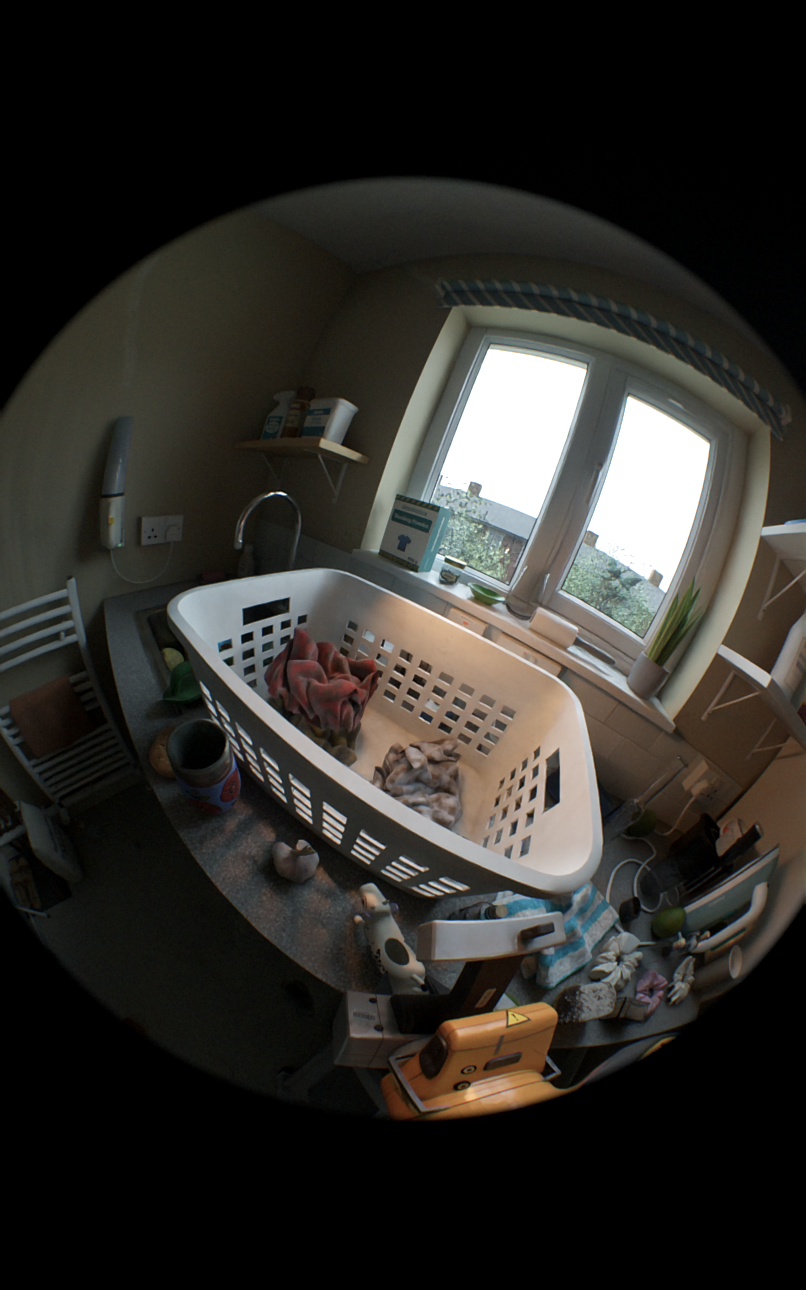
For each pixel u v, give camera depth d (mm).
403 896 251
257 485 790
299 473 727
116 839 466
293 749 156
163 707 345
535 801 271
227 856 216
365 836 205
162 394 297
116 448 262
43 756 248
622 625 557
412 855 177
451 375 521
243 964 360
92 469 253
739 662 235
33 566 188
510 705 436
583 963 140
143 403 267
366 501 642
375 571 679
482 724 463
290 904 199
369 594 499
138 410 269
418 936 92
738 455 184
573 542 554
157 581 634
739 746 287
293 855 231
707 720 347
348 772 156
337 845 268
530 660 509
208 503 667
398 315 389
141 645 425
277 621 429
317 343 531
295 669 359
